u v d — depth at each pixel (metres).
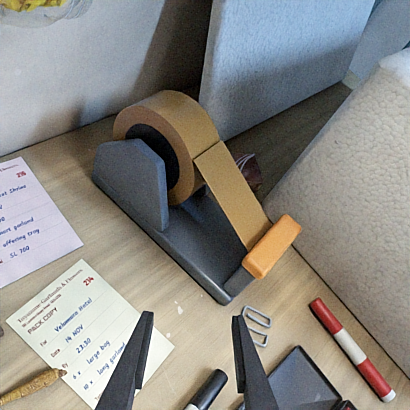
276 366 0.416
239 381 0.120
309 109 0.725
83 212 0.440
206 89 0.483
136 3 0.415
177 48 0.532
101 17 0.395
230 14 0.429
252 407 0.108
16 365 0.335
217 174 0.389
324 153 0.432
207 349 0.404
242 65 0.502
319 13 0.583
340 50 0.722
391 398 0.433
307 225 0.489
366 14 0.724
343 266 0.475
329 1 0.587
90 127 0.512
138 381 0.119
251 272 0.377
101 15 0.393
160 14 0.455
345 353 0.461
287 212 0.504
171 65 0.553
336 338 0.458
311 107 0.731
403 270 0.420
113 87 0.498
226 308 0.438
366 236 0.436
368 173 0.405
